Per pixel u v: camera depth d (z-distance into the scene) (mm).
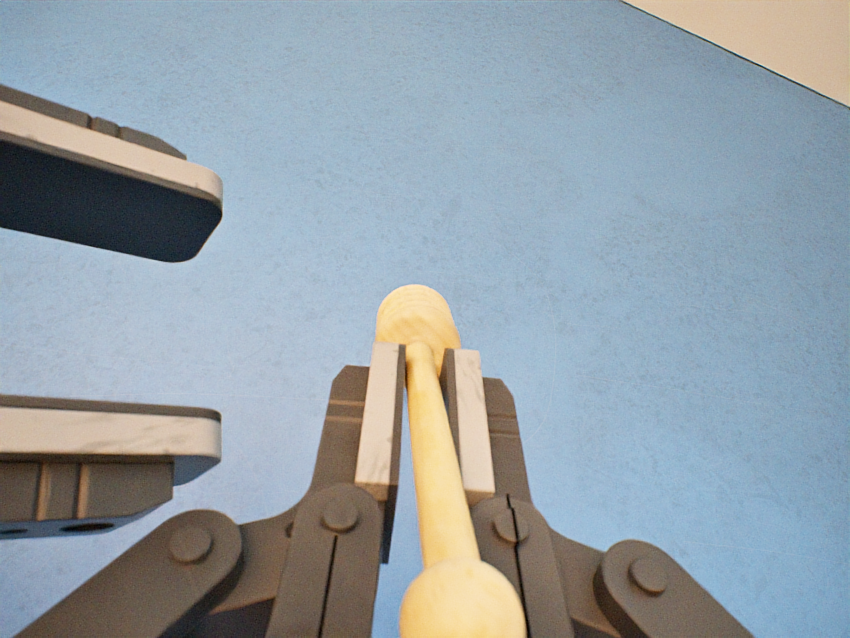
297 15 516
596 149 486
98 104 440
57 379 340
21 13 475
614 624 74
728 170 495
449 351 112
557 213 448
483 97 498
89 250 382
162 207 93
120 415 71
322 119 462
